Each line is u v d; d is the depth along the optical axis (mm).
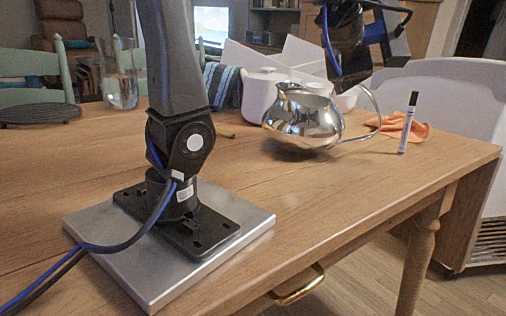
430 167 657
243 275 365
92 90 3166
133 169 594
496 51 2957
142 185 489
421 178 610
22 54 1061
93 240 387
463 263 918
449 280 1419
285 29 3409
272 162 646
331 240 435
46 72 1106
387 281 1387
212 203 468
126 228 409
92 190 522
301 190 547
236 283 354
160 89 348
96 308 321
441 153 729
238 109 1002
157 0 310
